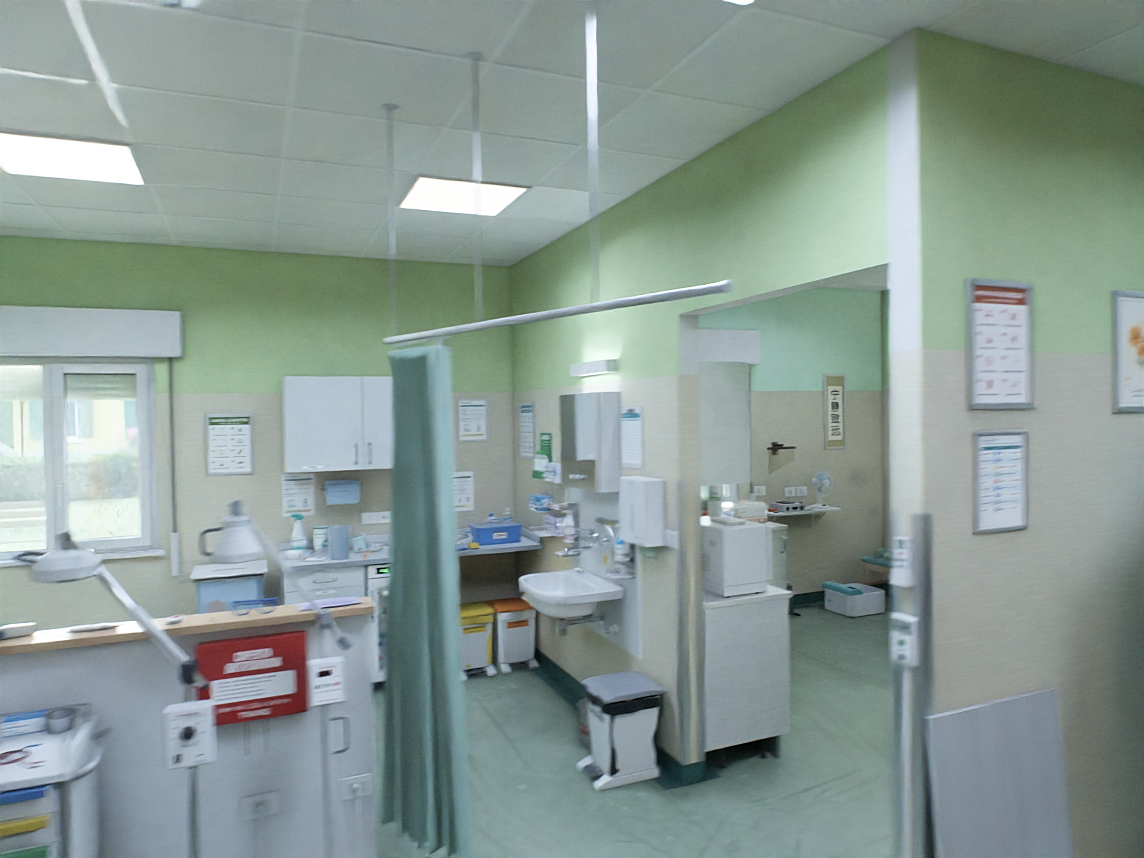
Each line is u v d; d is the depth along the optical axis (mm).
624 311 4110
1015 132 2455
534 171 3595
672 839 3183
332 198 3978
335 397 5057
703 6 2151
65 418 4780
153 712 2573
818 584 7091
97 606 4810
